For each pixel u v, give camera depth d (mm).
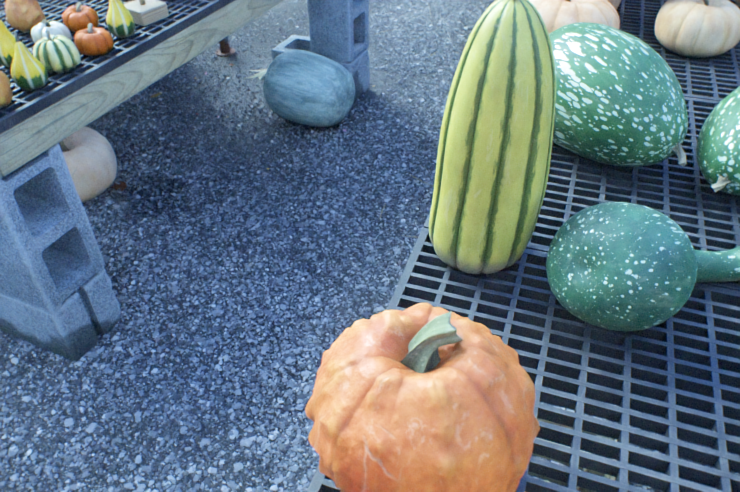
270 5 2109
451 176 842
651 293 741
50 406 1628
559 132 1122
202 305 1887
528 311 888
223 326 1829
